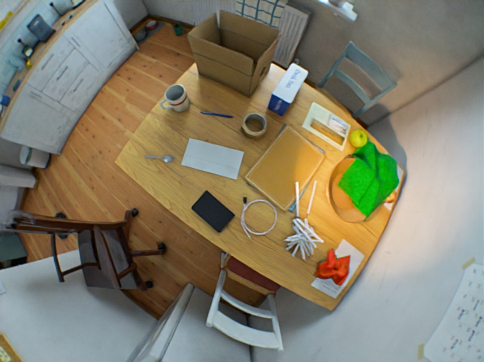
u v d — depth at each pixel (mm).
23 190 1318
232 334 493
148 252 1200
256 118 683
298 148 669
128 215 1242
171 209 652
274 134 685
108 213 1373
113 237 946
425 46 445
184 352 584
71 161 1429
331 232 641
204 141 681
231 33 596
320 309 687
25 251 1265
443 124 479
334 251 630
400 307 330
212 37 603
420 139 644
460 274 185
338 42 907
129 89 1511
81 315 711
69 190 1394
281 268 626
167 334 645
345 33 803
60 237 1298
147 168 669
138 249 1340
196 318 902
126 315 1027
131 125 1464
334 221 646
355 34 758
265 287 860
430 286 271
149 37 1598
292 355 566
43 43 655
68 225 560
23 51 541
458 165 345
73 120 1376
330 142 681
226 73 613
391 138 950
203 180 664
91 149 1441
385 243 597
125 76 1533
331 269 592
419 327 212
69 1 592
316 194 658
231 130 686
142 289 1164
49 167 1423
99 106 1496
